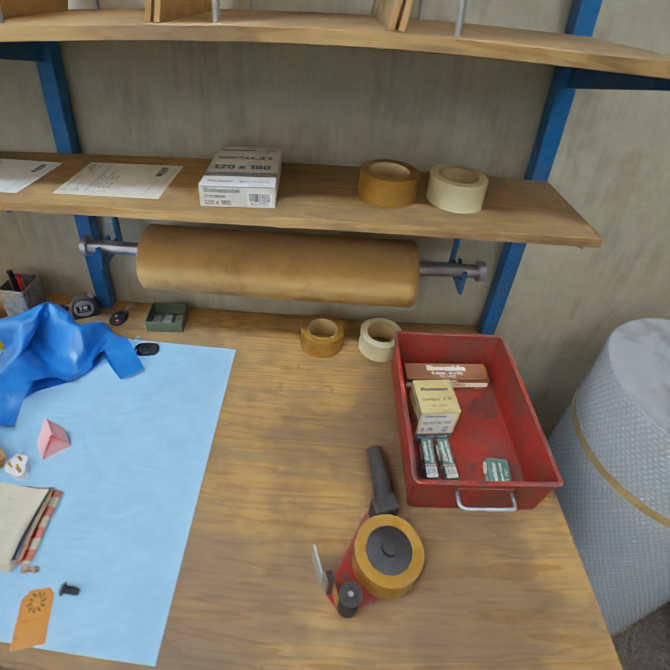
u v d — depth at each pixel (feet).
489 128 2.930
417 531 2.322
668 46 2.550
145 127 3.065
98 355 3.336
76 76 2.885
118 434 2.761
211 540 2.239
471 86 2.790
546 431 4.691
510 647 1.848
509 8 2.520
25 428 2.734
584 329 3.849
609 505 2.803
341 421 2.958
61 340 3.261
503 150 3.006
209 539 2.243
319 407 3.053
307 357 3.466
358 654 1.826
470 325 3.850
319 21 1.860
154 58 2.804
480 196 2.437
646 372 2.798
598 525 2.916
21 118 3.065
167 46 2.760
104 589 1.991
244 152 2.772
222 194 2.364
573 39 2.096
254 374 3.289
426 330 3.781
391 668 1.783
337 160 3.127
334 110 2.936
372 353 3.429
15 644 1.762
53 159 2.932
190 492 2.464
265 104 2.939
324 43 1.616
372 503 2.294
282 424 2.918
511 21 2.559
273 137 3.062
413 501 2.392
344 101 2.900
